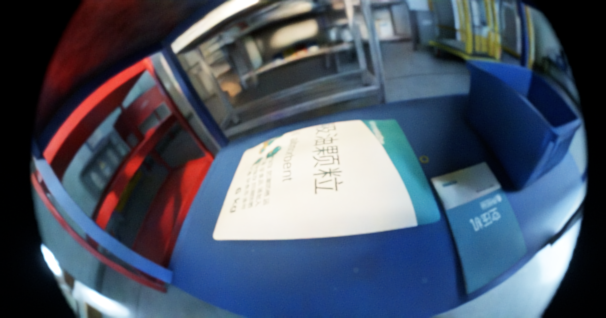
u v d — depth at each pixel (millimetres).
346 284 249
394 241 275
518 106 148
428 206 253
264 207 315
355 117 584
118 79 319
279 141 428
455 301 147
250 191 353
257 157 432
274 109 1427
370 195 271
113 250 185
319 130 407
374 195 270
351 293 235
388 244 275
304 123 658
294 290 265
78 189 594
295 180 321
